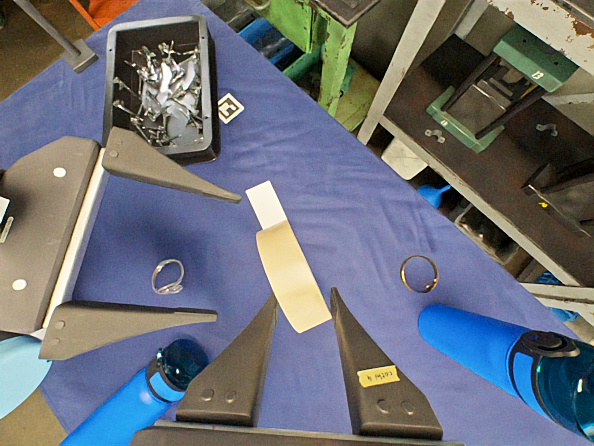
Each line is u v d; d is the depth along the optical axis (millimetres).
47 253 129
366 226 402
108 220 418
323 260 393
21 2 373
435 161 710
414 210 404
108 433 289
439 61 764
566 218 625
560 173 637
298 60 1028
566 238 643
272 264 146
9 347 226
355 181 418
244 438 75
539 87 542
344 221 405
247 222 409
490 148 700
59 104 468
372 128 817
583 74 714
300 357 365
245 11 1105
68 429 355
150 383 298
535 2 338
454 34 783
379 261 390
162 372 300
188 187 165
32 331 125
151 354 373
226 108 454
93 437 289
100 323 135
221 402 87
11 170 128
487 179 682
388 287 381
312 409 351
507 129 711
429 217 401
